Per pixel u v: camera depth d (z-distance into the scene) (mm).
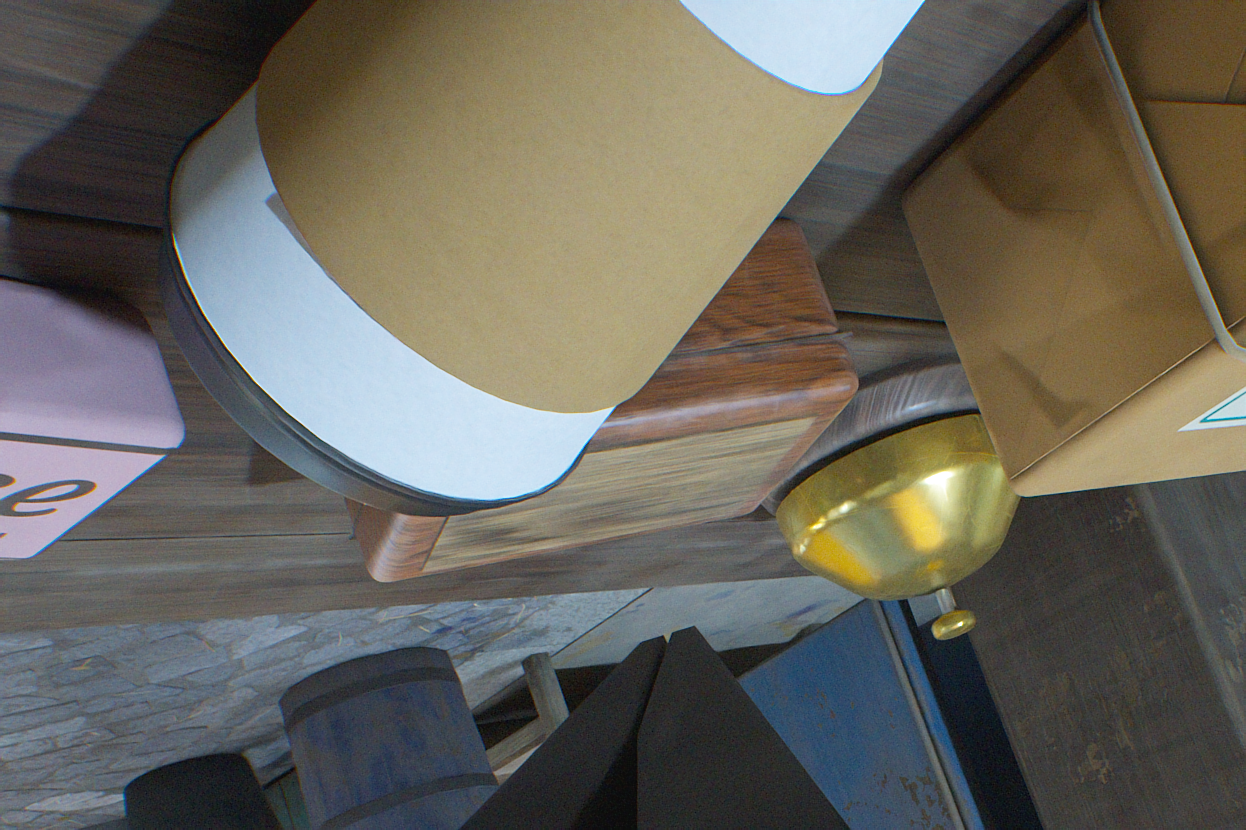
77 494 280
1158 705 549
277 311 214
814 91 195
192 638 3018
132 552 381
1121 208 296
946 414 442
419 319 208
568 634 3861
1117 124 295
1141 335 296
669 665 95
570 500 324
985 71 308
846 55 193
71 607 400
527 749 3976
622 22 183
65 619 406
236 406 226
